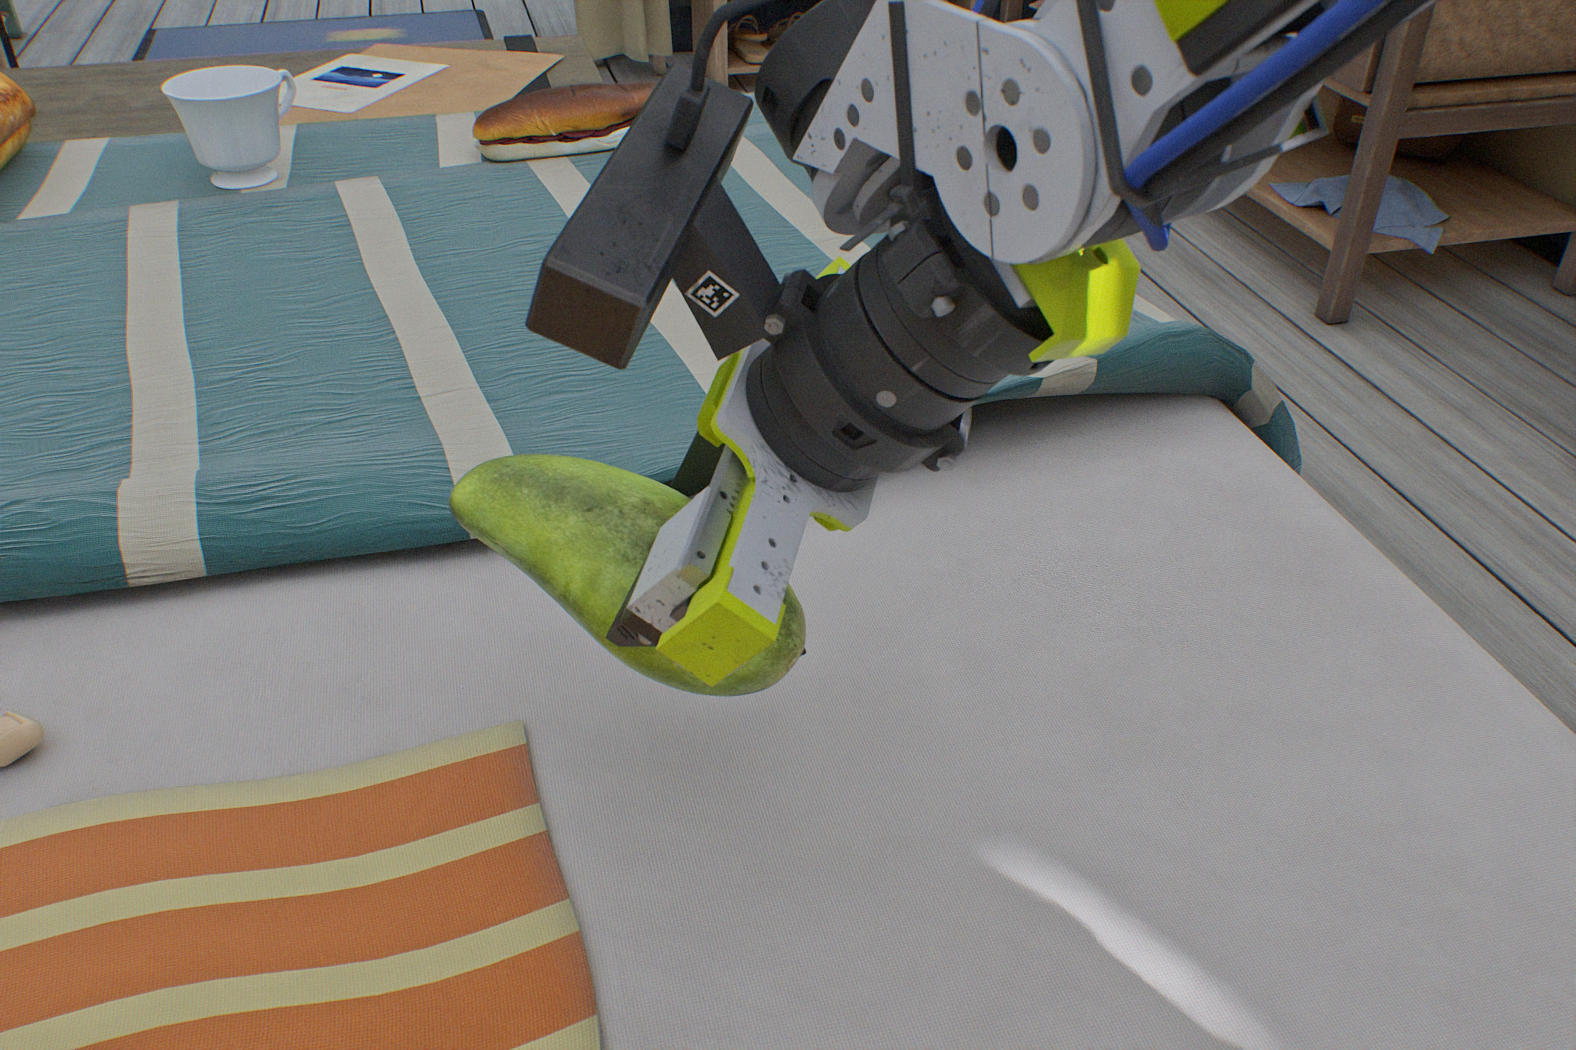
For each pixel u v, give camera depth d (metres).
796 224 1.009
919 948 0.468
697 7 3.218
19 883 0.486
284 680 0.583
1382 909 0.483
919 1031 0.441
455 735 0.556
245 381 0.799
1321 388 1.965
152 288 0.908
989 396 0.720
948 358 0.378
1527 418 1.896
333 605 0.627
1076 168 0.295
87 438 0.742
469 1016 0.441
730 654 0.385
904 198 0.343
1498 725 0.563
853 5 0.378
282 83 1.673
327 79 1.685
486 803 0.520
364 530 0.648
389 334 0.852
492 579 0.645
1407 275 2.305
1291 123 0.317
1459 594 1.554
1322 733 0.559
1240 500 0.705
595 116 1.123
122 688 0.578
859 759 0.545
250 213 1.020
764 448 0.417
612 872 0.496
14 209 1.031
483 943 0.465
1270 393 0.793
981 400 0.724
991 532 0.680
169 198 1.052
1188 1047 0.436
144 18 3.699
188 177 1.090
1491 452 1.818
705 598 0.381
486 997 0.447
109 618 0.618
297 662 0.593
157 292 0.903
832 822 0.517
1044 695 0.578
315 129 1.192
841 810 0.522
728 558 0.392
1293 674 0.590
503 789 0.526
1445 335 2.113
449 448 0.711
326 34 3.542
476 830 0.508
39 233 0.985
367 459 0.692
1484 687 0.583
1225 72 0.289
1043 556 0.663
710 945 0.469
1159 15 0.269
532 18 3.721
